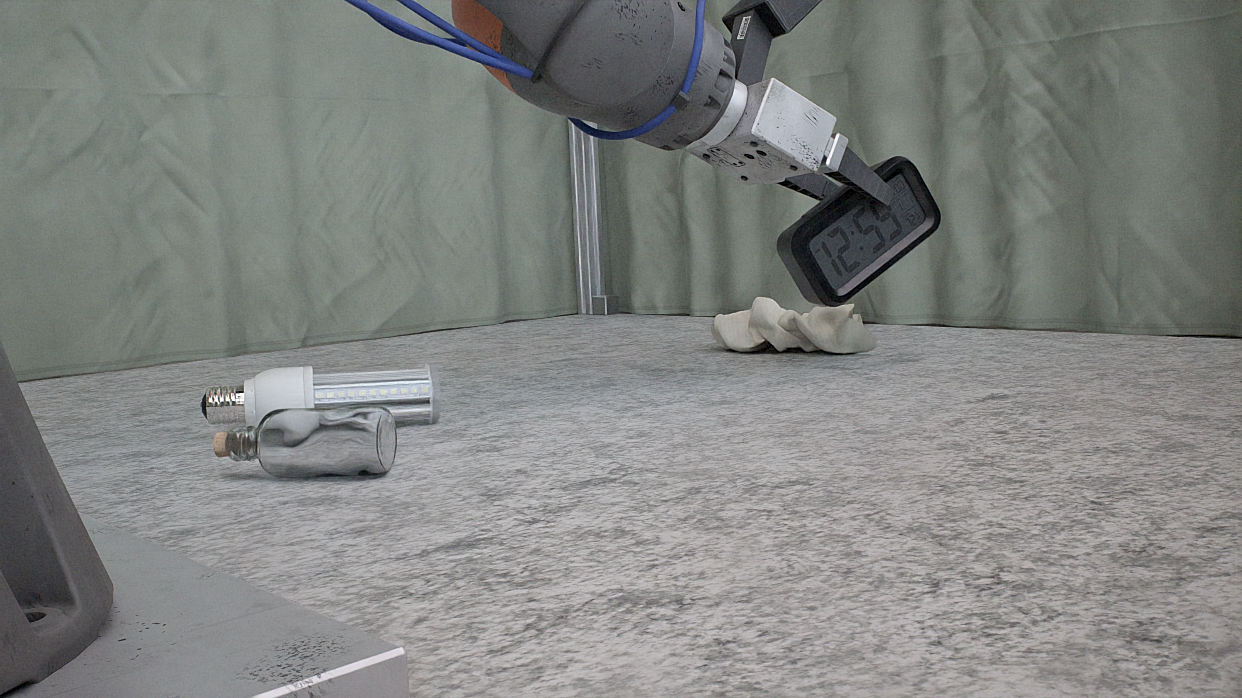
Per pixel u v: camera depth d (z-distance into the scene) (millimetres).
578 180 1684
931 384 910
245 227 1378
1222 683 338
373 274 1491
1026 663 360
